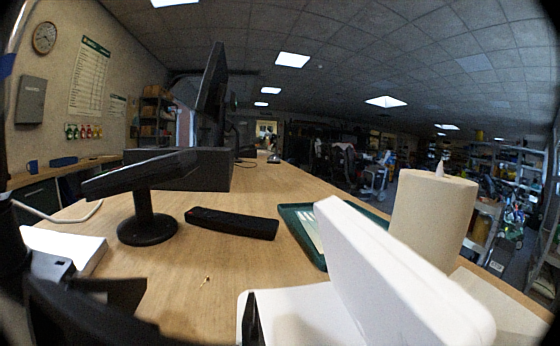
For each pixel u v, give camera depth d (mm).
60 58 592
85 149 1261
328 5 1400
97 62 1148
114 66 1497
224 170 428
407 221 128
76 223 170
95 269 110
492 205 697
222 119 653
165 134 2917
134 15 1231
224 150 420
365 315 69
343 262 89
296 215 319
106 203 271
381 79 3272
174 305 109
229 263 179
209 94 502
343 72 3353
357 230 76
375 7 1228
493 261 575
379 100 5533
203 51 2661
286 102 7094
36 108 464
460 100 2735
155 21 1504
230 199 391
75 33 637
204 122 8259
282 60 3128
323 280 158
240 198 403
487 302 59
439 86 2574
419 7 934
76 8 466
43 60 397
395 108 5429
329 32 1970
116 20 1159
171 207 311
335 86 4393
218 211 277
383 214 333
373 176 3337
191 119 6394
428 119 5705
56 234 108
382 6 1172
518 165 1770
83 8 554
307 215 315
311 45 2426
